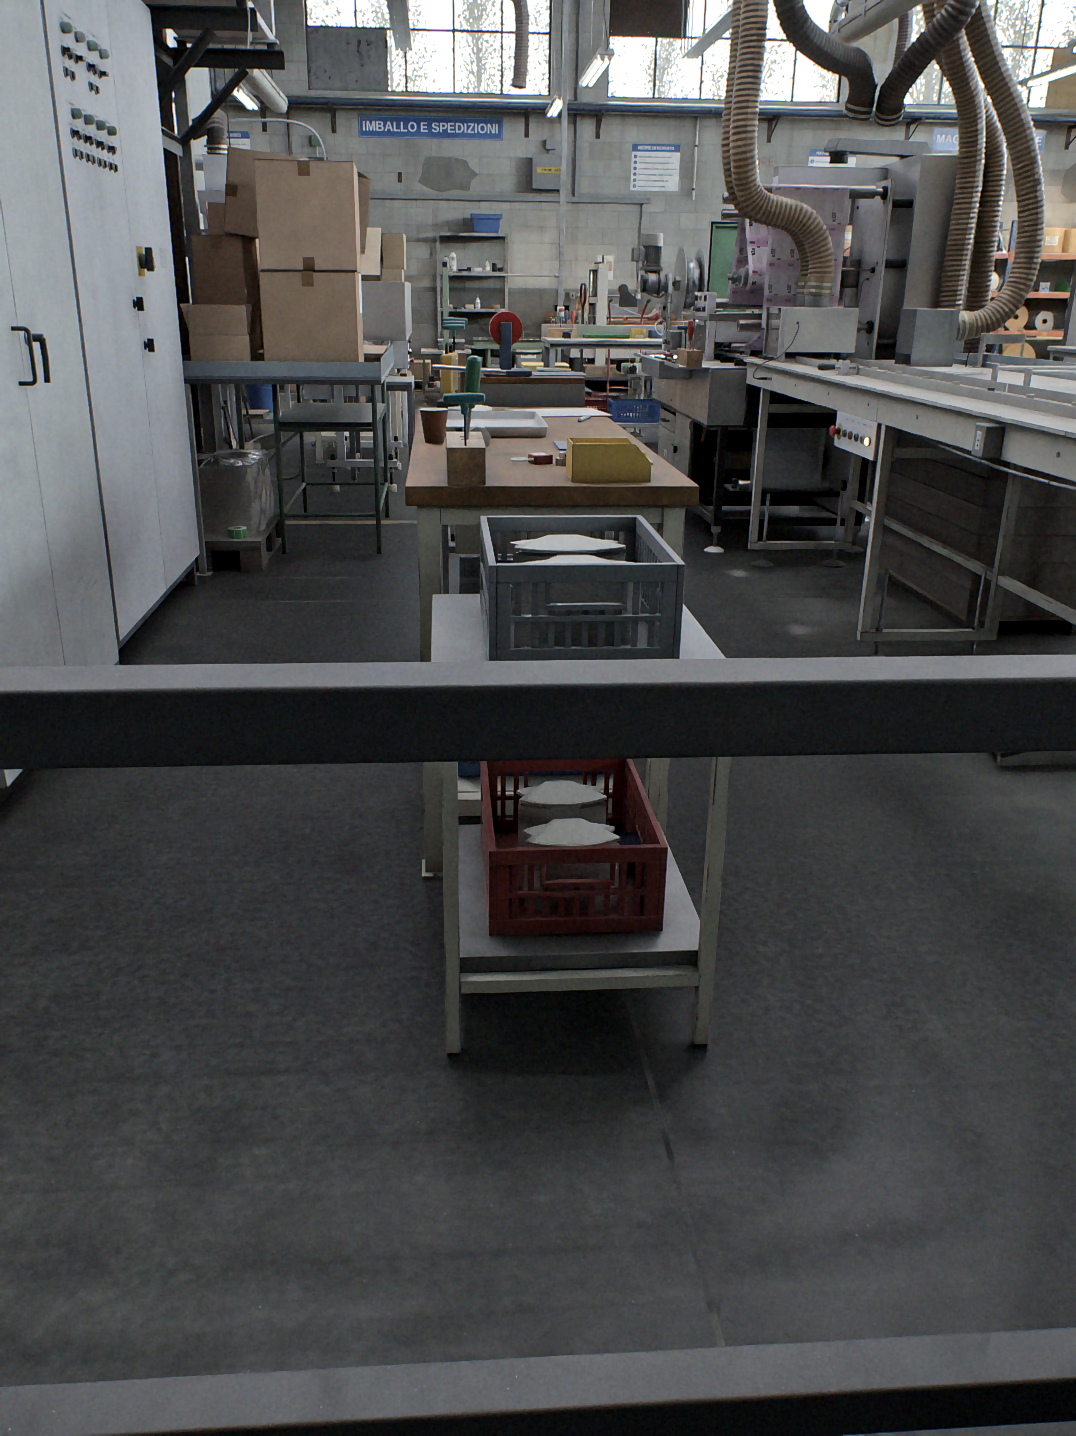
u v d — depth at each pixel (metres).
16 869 2.509
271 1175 1.652
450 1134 1.737
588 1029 1.988
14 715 0.523
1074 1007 2.067
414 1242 1.539
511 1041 1.954
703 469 6.131
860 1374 0.732
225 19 4.279
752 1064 1.903
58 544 3.095
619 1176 1.658
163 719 0.529
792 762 3.135
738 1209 1.601
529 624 1.805
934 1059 1.921
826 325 5.038
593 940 1.926
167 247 4.389
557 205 14.513
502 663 0.567
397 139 14.115
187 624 4.349
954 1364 0.740
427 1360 1.369
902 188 5.331
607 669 0.560
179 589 4.852
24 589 2.839
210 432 5.766
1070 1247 1.544
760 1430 0.726
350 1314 1.430
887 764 3.129
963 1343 0.755
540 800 2.112
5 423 2.731
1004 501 3.848
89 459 3.378
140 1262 1.502
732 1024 2.007
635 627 1.751
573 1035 1.972
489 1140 1.726
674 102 14.195
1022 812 2.847
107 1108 1.783
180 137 5.073
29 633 2.868
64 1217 1.573
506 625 1.730
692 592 4.906
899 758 3.171
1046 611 4.307
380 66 13.903
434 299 14.802
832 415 5.478
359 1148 1.706
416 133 14.105
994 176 5.177
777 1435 0.729
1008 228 14.650
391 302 6.499
